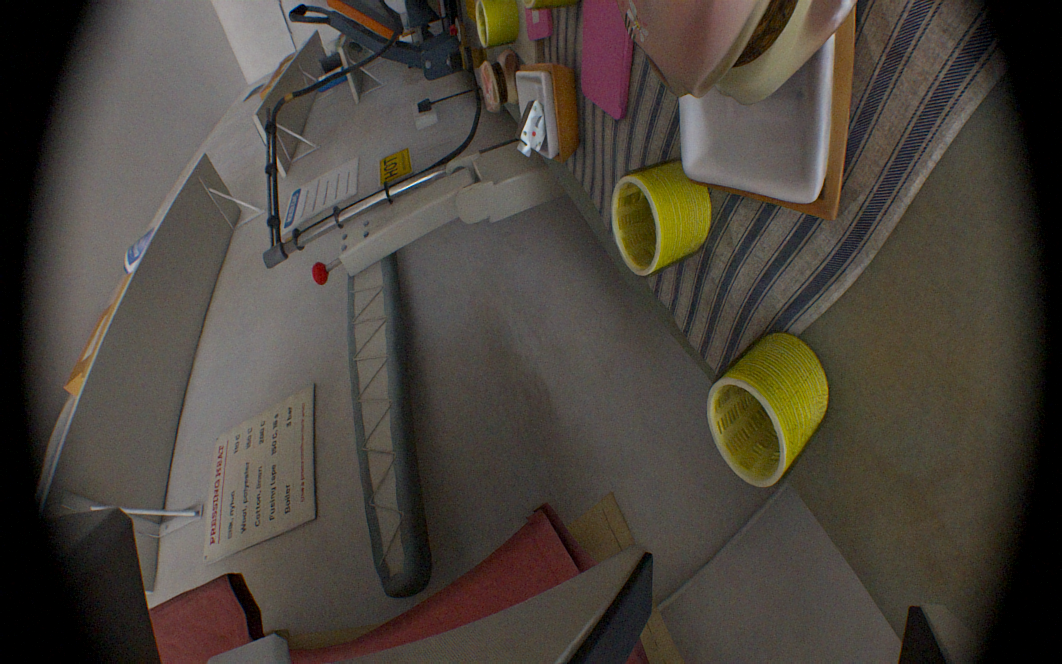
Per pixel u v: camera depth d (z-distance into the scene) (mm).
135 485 335
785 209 152
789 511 373
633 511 403
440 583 367
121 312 370
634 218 257
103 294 709
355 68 773
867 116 92
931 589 89
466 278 628
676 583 351
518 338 551
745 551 358
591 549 262
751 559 351
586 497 417
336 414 491
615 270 620
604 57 260
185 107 1300
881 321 110
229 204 808
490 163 560
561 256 644
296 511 402
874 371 118
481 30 455
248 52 1966
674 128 221
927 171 74
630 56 234
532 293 600
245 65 2012
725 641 307
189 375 541
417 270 648
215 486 411
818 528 353
